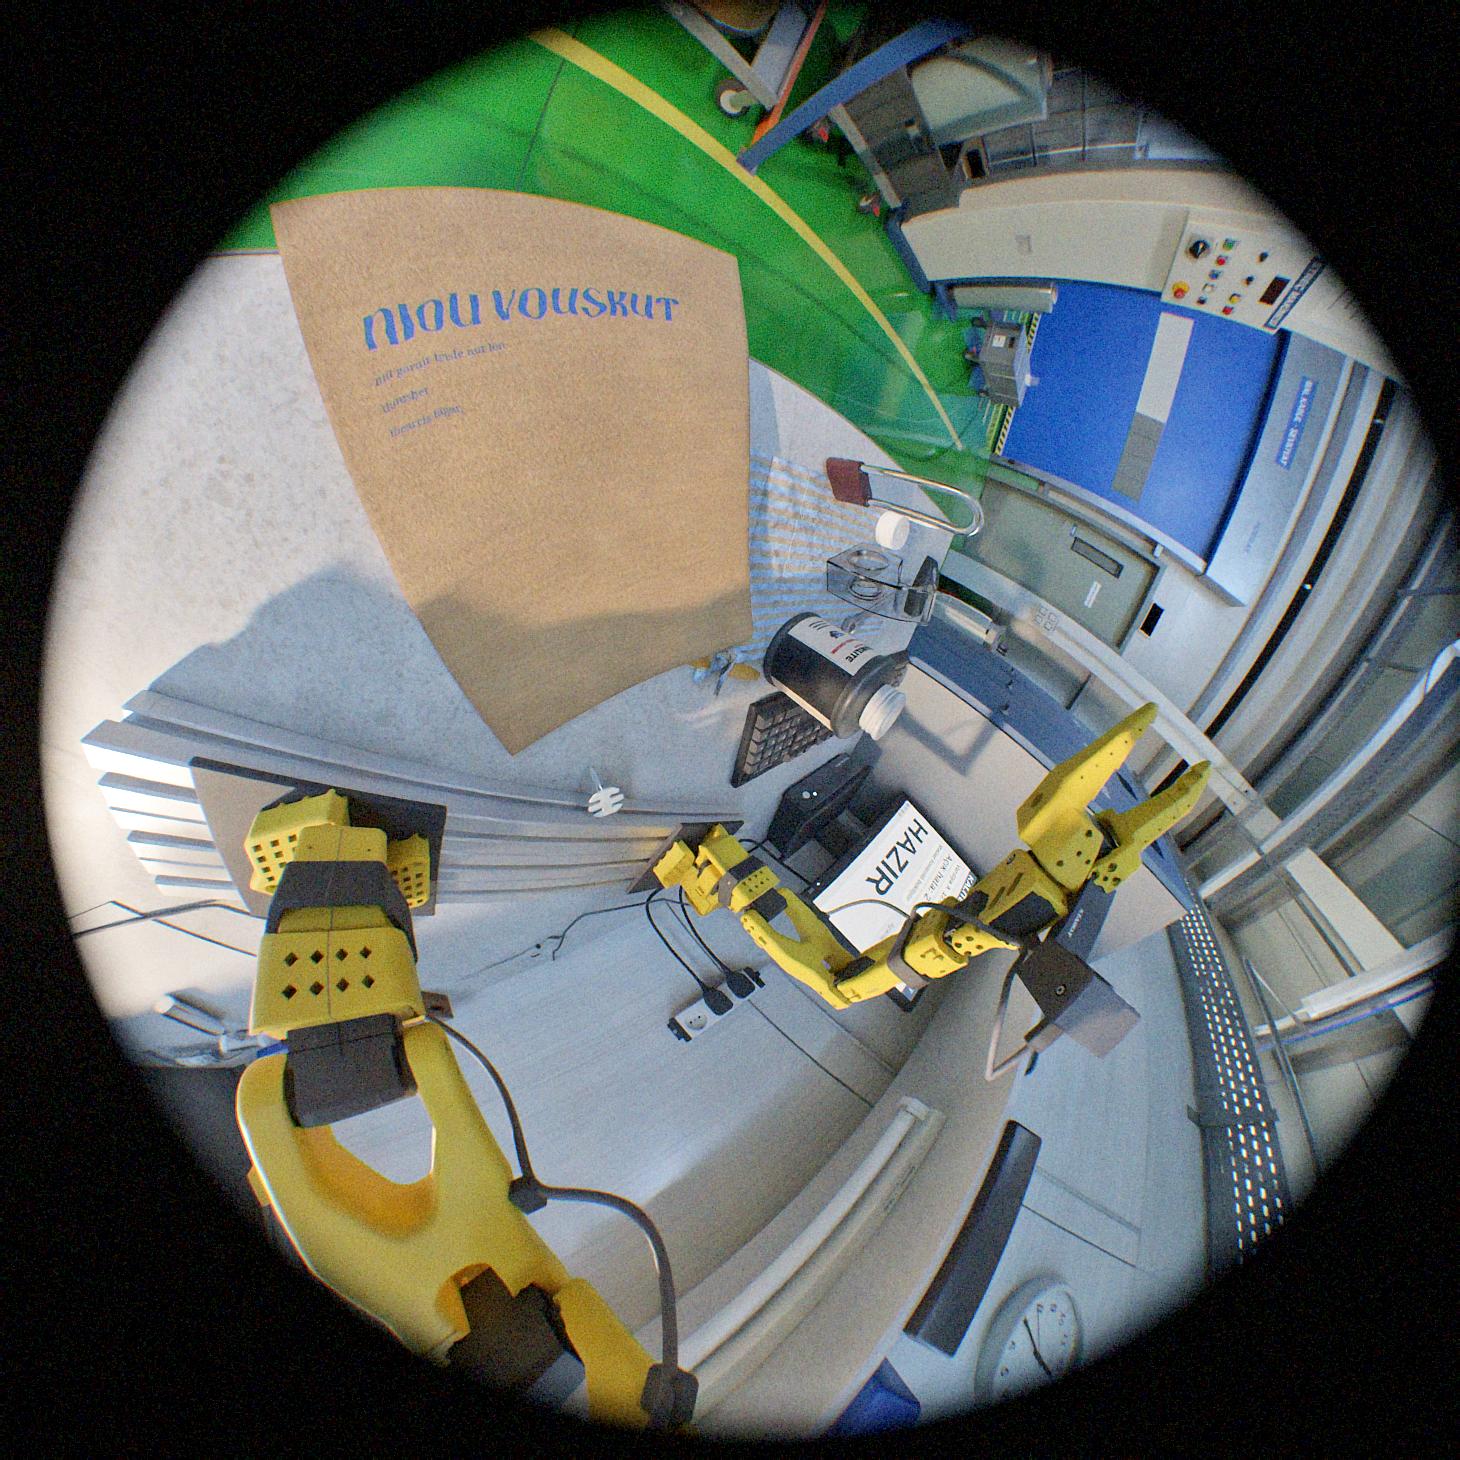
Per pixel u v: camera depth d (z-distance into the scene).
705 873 0.313
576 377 0.064
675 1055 0.314
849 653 0.258
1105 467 1.115
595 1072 0.241
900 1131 0.137
